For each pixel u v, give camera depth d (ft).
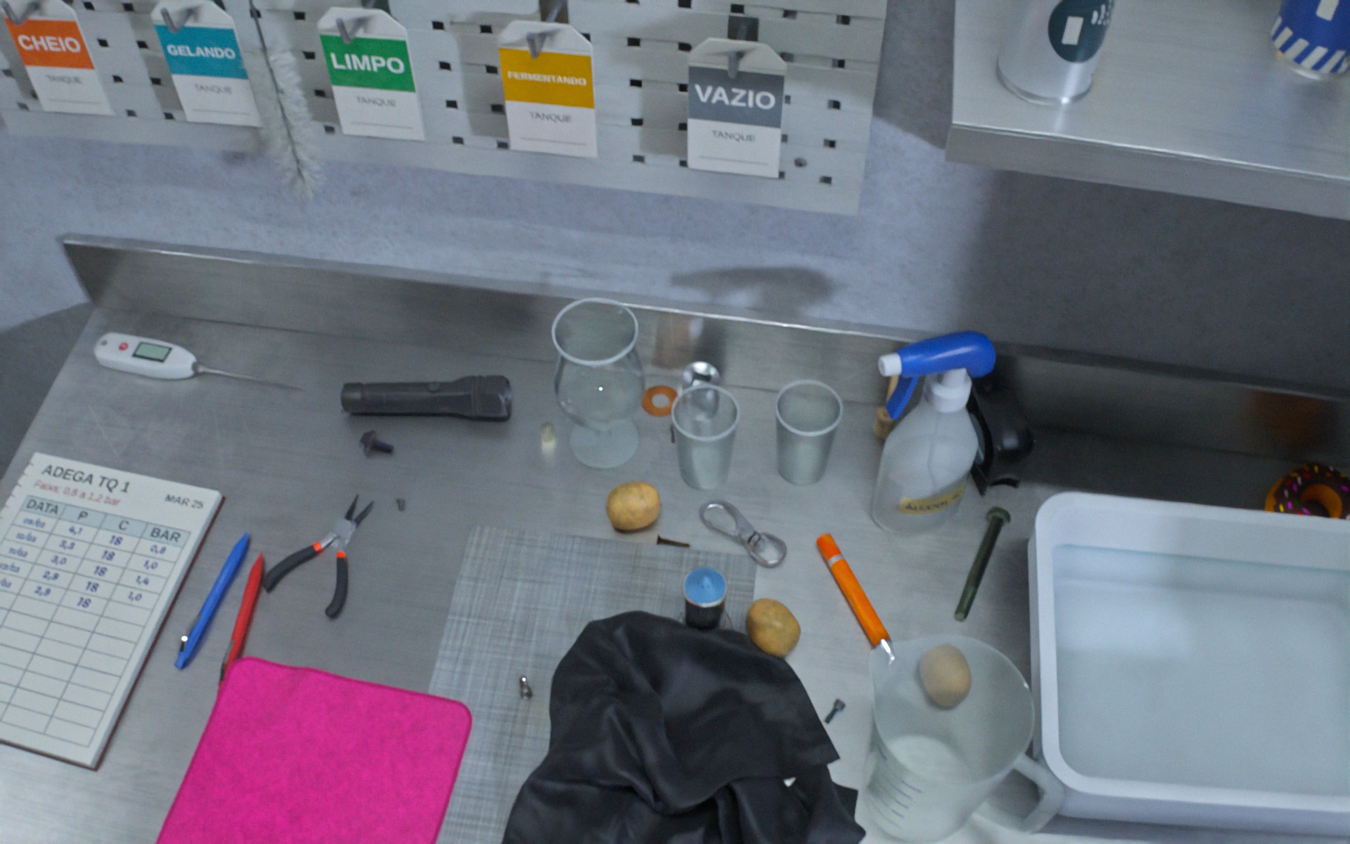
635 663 3.450
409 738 3.319
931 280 3.590
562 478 3.836
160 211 3.874
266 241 3.915
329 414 3.979
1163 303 3.502
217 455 3.881
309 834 3.156
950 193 3.315
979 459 3.753
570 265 3.787
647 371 4.057
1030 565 3.288
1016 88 2.281
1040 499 3.794
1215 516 3.291
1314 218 3.151
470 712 3.365
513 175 3.386
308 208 3.761
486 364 4.102
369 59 2.984
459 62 3.096
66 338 4.537
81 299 4.323
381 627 3.529
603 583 3.615
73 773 3.243
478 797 3.229
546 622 3.539
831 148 3.140
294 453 3.887
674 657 3.394
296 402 4.007
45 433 3.930
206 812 3.183
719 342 3.884
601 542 3.697
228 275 3.999
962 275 3.553
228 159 3.639
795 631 3.392
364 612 3.557
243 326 4.202
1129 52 2.381
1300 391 3.633
